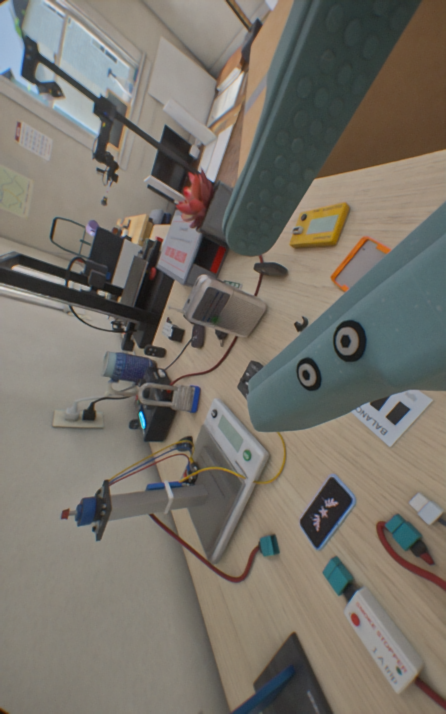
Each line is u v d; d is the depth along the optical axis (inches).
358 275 11.29
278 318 14.93
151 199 137.61
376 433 9.42
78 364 37.23
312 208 14.48
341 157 31.53
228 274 20.59
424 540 7.84
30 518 16.66
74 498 18.87
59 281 82.65
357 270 11.38
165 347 28.51
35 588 13.85
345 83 2.07
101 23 106.53
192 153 127.97
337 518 9.88
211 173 107.96
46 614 13.16
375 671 8.25
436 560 7.57
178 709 12.11
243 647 12.35
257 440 13.95
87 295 29.21
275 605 11.41
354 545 9.32
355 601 8.42
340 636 9.18
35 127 109.00
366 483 9.40
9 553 14.74
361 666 8.56
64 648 12.41
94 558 15.97
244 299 14.63
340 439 10.52
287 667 9.89
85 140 116.60
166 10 109.17
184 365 23.71
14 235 118.30
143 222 53.33
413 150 30.19
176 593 15.97
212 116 118.74
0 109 103.27
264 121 2.31
